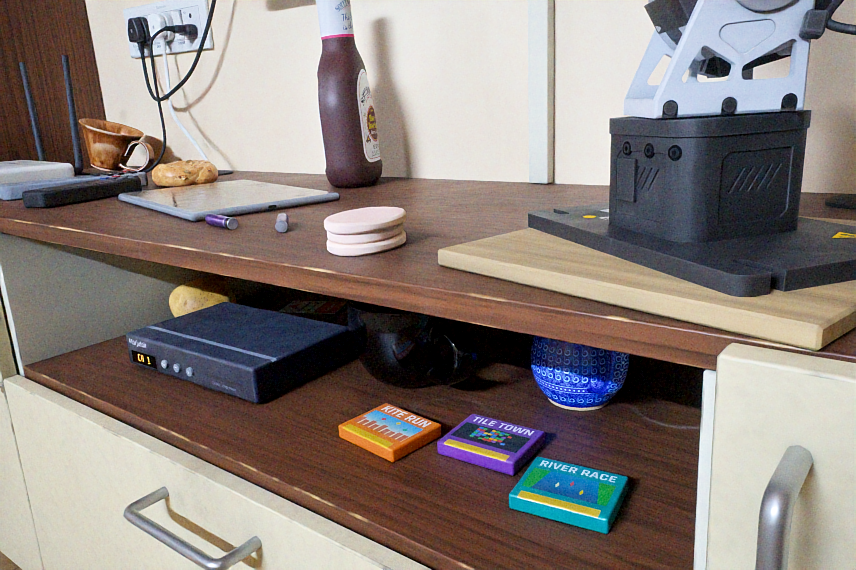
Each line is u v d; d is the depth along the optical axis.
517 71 0.799
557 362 0.601
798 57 0.353
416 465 0.543
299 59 1.013
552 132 0.783
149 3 1.207
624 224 0.415
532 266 0.378
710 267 0.319
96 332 0.872
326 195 0.737
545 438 0.575
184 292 0.899
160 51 1.206
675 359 0.309
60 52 1.306
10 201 0.878
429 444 0.575
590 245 0.414
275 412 0.650
